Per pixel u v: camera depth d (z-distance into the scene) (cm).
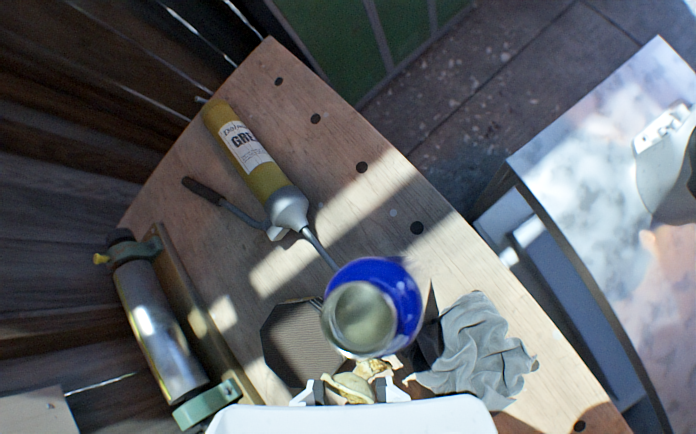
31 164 59.1
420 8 101.3
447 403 17.9
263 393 43.0
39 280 45.6
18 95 62.1
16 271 41.7
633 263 31.3
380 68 119.6
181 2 89.0
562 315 85.7
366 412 18.0
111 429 39.2
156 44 95.9
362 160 41.2
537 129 108.4
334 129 43.3
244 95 50.7
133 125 104.9
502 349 29.3
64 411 28.9
